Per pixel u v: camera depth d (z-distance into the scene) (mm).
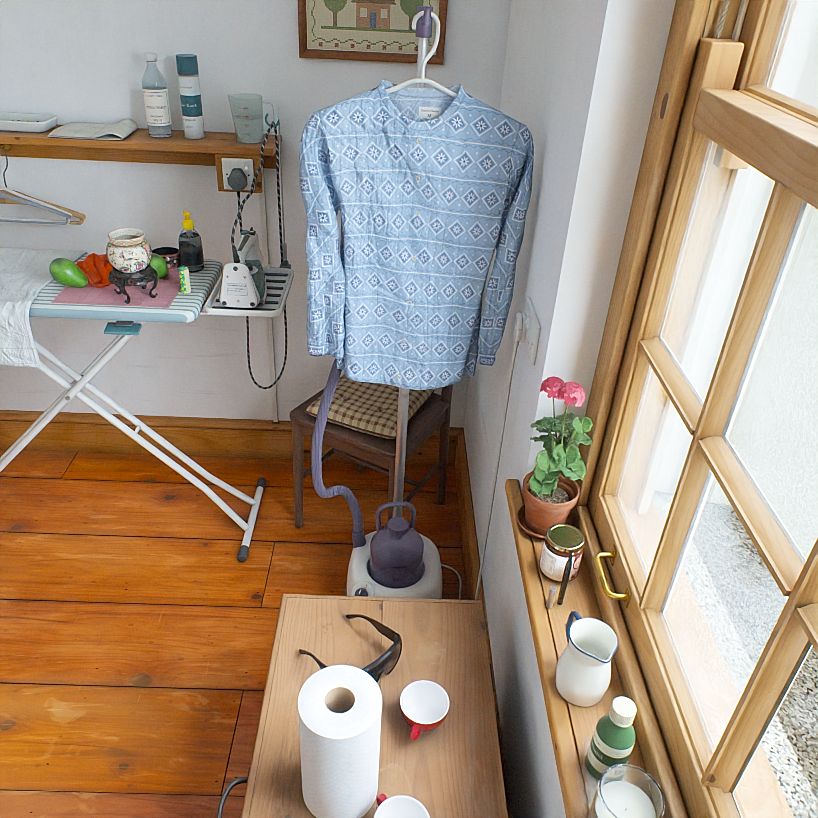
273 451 2744
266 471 2702
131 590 2191
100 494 2551
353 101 1368
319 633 1465
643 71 1085
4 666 1949
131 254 1801
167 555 2319
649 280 1130
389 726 1299
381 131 1399
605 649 1098
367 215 1492
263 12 1967
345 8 1955
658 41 1063
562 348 1341
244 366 2568
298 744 1263
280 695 1342
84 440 2718
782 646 740
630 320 1196
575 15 1225
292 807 1171
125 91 2076
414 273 1551
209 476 2399
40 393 2632
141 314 1844
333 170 1429
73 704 1863
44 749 1759
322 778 1087
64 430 2694
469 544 2218
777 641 741
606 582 1193
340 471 2722
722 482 867
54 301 1865
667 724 997
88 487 2580
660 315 1150
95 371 2074
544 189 1422
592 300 1288
